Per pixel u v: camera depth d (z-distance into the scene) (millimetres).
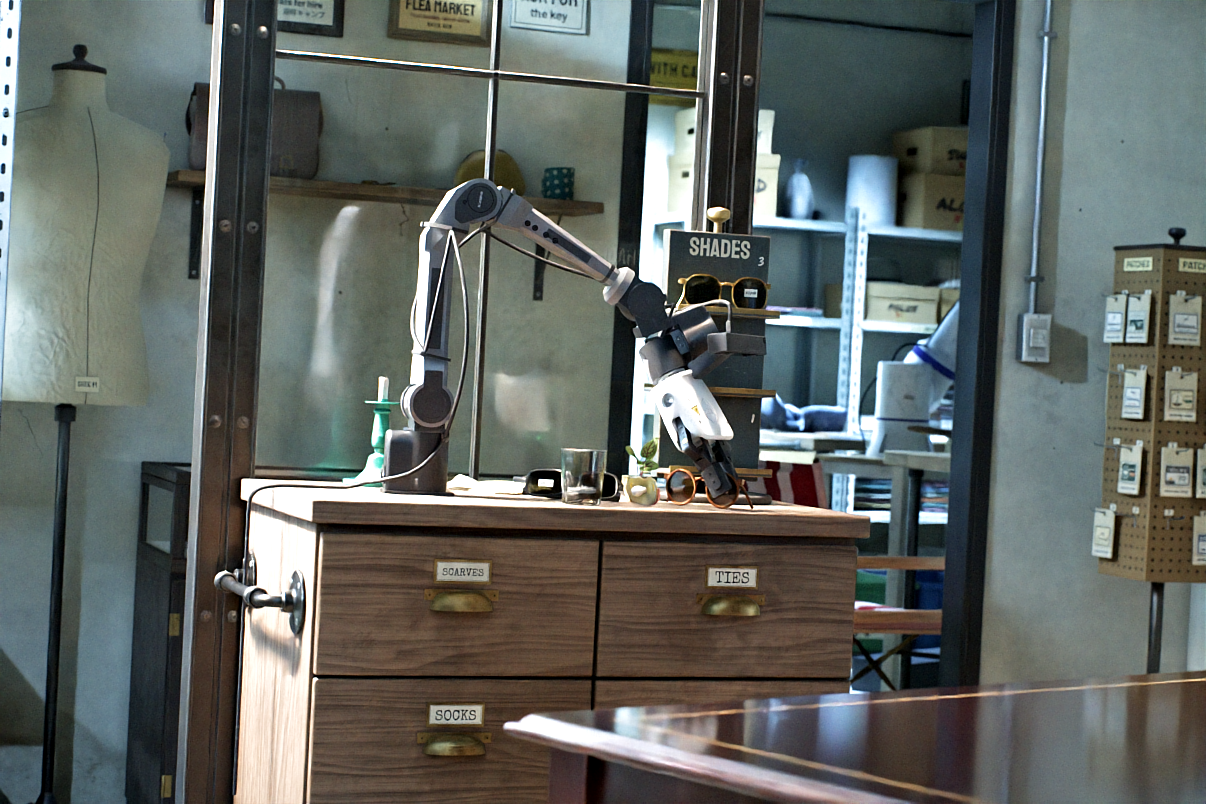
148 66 5232
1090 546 6093
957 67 10631
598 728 1912
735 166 3704
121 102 5214
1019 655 6032
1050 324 5982
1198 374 5714
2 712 5167
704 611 3208
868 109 10486
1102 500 5870
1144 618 6156
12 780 5179
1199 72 6162
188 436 5288
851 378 9998
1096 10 6051
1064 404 6054
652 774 1884
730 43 3695
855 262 10005
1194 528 5696
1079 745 1956
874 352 10533
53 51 5161
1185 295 5695
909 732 1979
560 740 1915
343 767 3049
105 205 4847
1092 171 6061
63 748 5214
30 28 5142
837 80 10430
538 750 3140
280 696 3194
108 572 5236
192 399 5288
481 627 3107
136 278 4948
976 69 6019
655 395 3305
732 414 3501
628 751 1855
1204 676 2497
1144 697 2294
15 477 5161
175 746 4827
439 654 3089
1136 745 1973
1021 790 1719
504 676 3142
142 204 4906
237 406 3447
